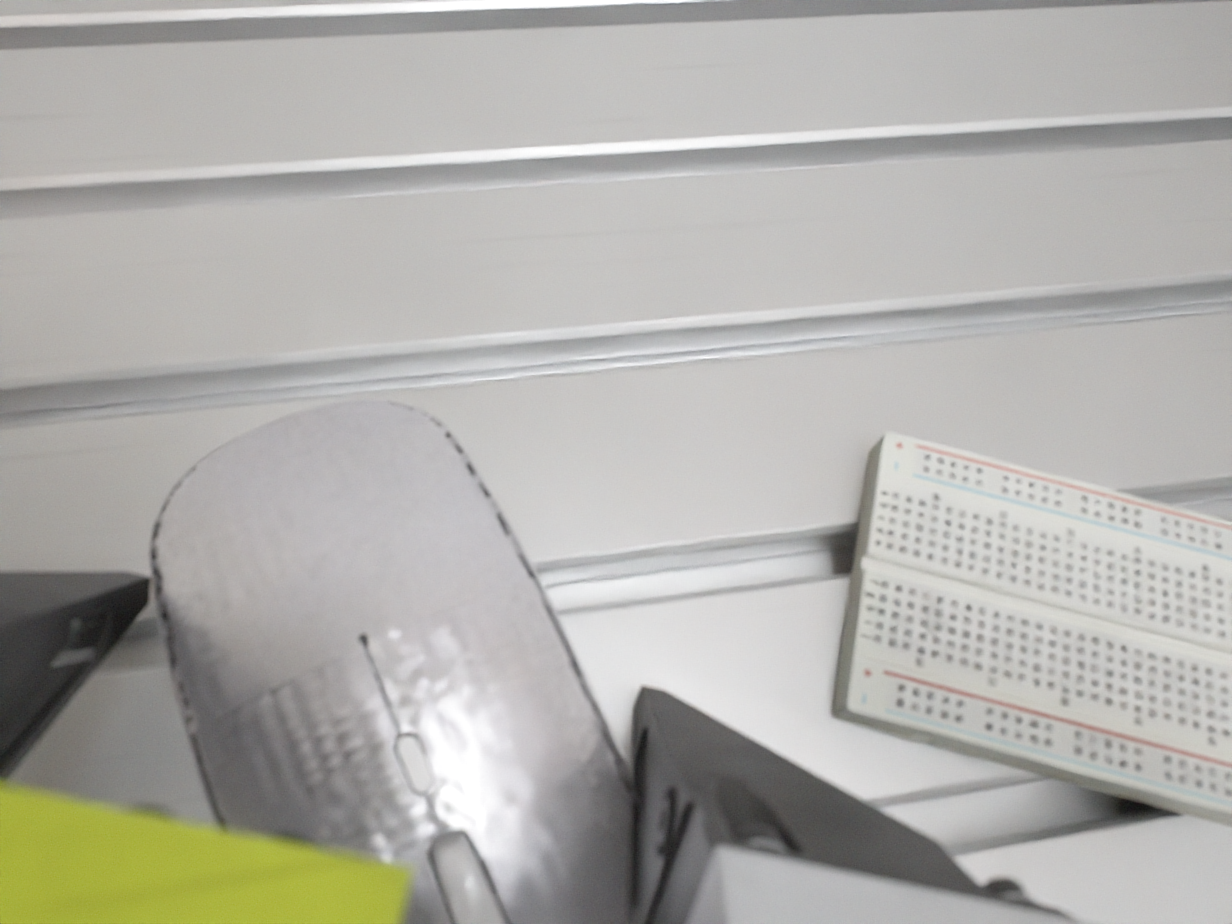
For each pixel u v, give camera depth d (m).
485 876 0.123
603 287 0.193
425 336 0.185
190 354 0.179
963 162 0.217
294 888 0.058
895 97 0.224
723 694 0.159
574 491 0.173
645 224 0.201
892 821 0.111
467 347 0.186
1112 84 0.233
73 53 0.208
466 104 0.212
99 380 0.176
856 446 0.182
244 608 0.137
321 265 0.190
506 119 0.211
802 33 0.231
